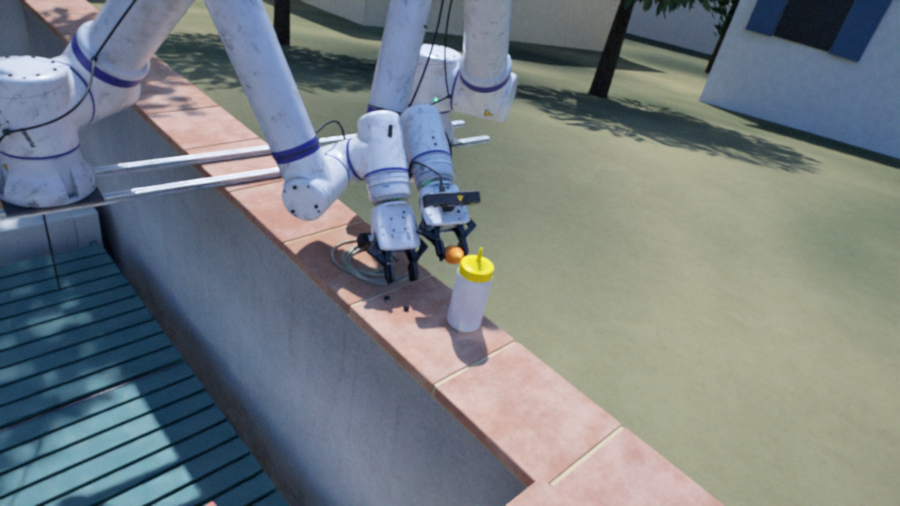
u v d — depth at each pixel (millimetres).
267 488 1690
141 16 1292
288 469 1893
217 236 1813
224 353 2046
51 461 1653
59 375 1892
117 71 1379
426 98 1946
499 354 1258
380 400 1359
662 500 1022
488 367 1220
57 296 2177
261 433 1987
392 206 1332
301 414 1706
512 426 1101
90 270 2322
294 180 1239
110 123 2295
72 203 1404
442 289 1412
